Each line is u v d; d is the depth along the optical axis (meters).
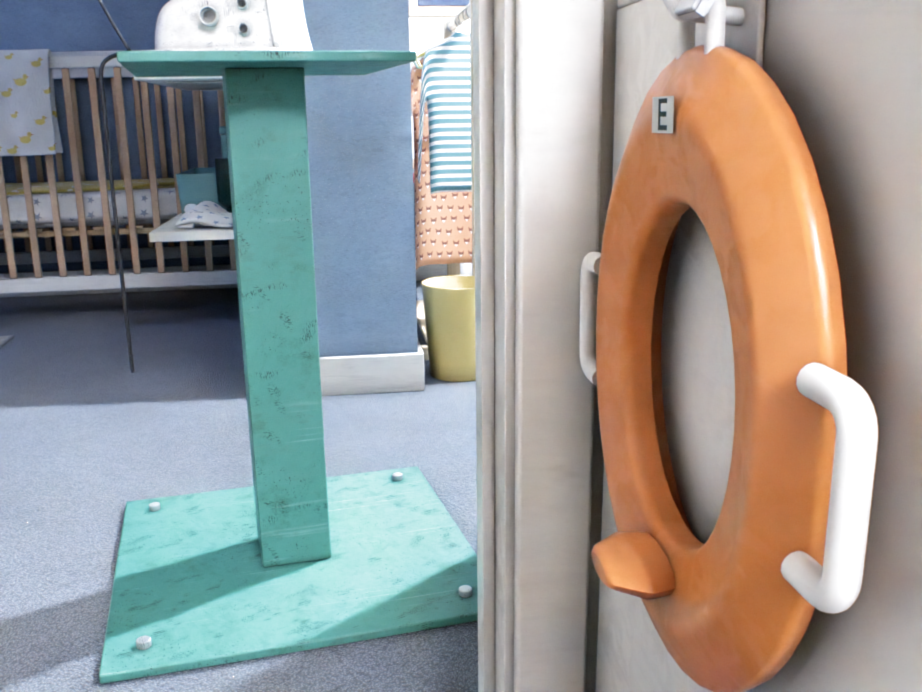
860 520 0.311
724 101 0.392
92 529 1.433
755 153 0.367
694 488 0.538
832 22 0.363
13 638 1.126
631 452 0.554
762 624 0.388
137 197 2.773
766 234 0.357
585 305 0.636
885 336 0.339
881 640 0.350
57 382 2.258
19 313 3.099
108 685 1.031
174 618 1.148
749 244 0.364
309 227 1.177
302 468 1.257
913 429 0.324
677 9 0.405
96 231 2.800
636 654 0.664
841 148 0.362
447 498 1.537
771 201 0.357
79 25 3.196
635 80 0.606
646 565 0.484
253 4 1.074
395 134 1.995
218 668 1.063
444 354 2.198
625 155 0.508
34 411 2.030
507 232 0.686
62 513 1.494
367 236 2.045
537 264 0.679
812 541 0.352
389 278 2.077
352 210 2.026
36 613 1.185
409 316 2.107
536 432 0.715
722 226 0.389
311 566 1.281
